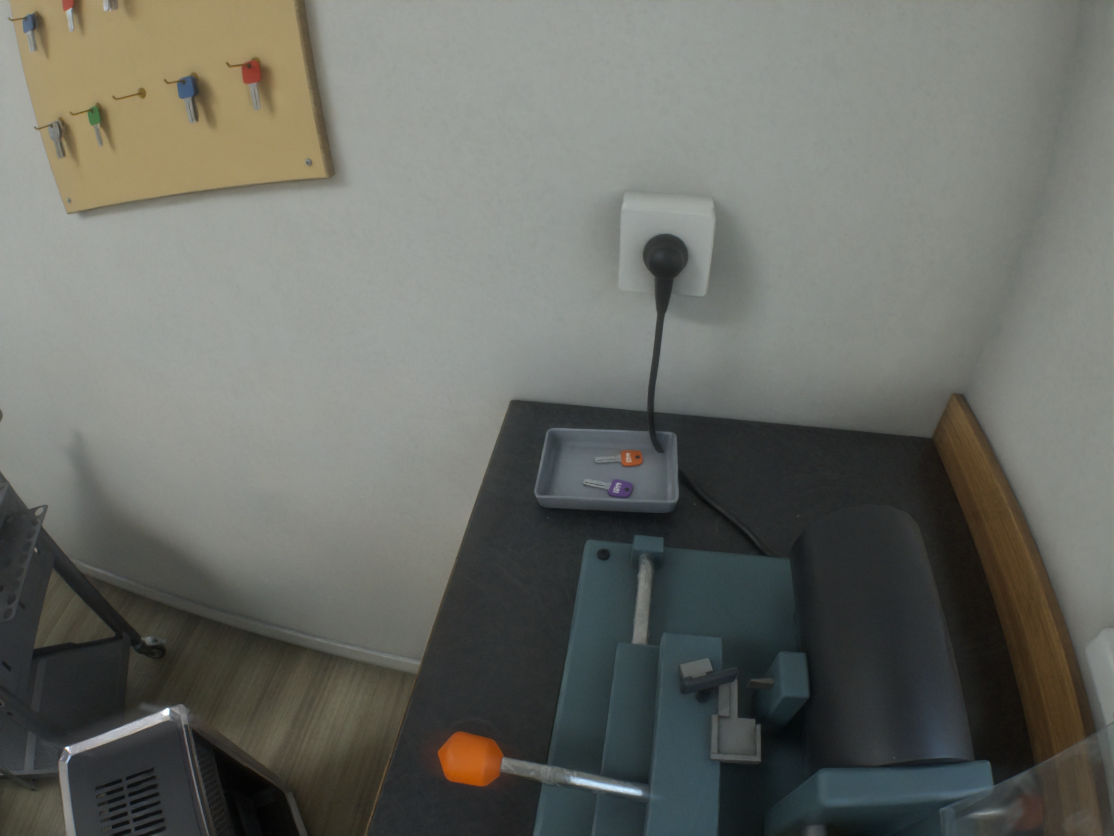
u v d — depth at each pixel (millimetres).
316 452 847
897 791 224
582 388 675
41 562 934
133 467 1009
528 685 427
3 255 696
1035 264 428
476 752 294
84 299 728
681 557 478
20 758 918
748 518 543
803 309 554
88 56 456
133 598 1476
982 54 349
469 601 488
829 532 365
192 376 791
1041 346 423
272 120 499
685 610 439
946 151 415
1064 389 386
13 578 736
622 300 590
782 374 609
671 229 478
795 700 309
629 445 615
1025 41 326
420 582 1040
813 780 245
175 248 639
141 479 1032
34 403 955
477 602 487
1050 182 390
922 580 316
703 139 466
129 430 926
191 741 729
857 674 284
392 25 440
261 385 774
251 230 607
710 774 294
